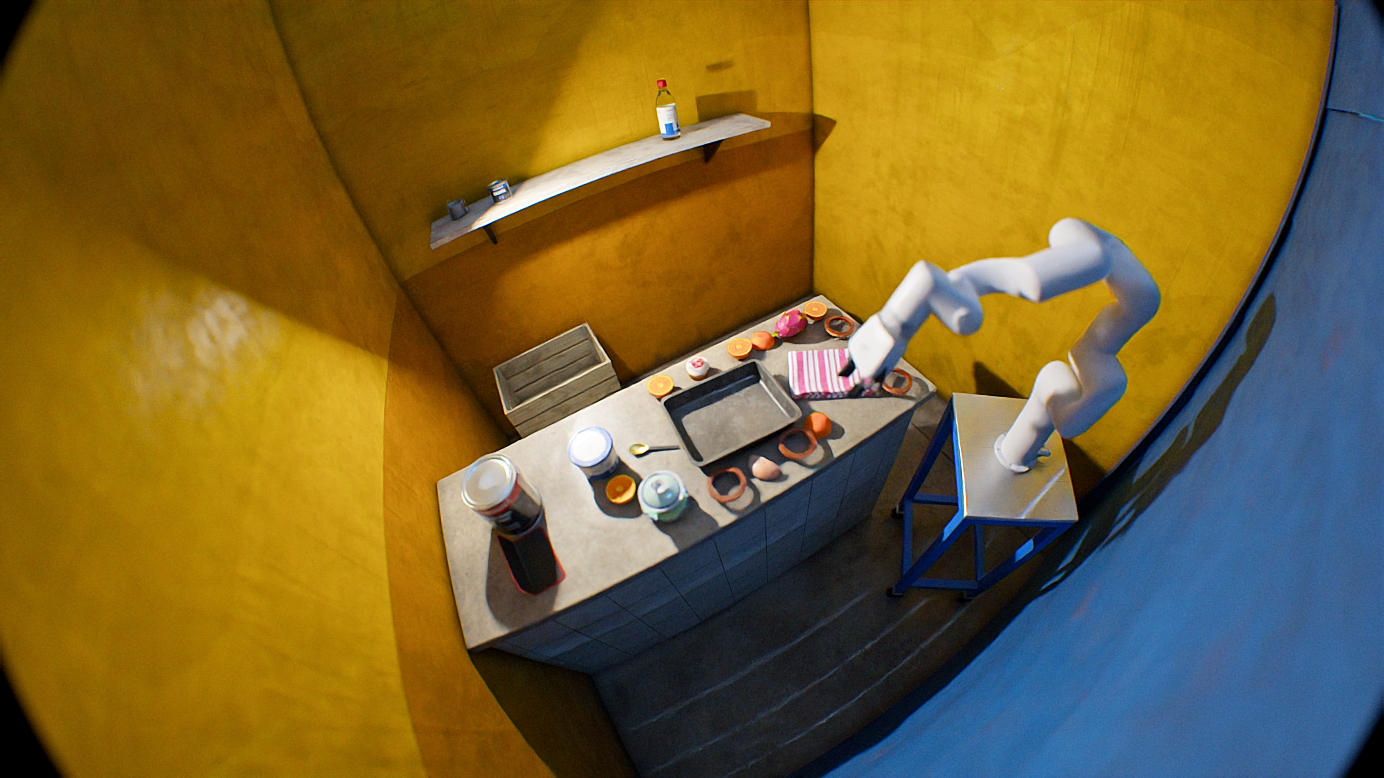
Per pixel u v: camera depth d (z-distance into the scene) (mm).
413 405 1198
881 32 1327
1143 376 993
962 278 705
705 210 2027
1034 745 282
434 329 1691
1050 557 1325
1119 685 235
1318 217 210
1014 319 1462
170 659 144
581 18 1230
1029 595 1069
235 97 507
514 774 592
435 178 1340
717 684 1338
